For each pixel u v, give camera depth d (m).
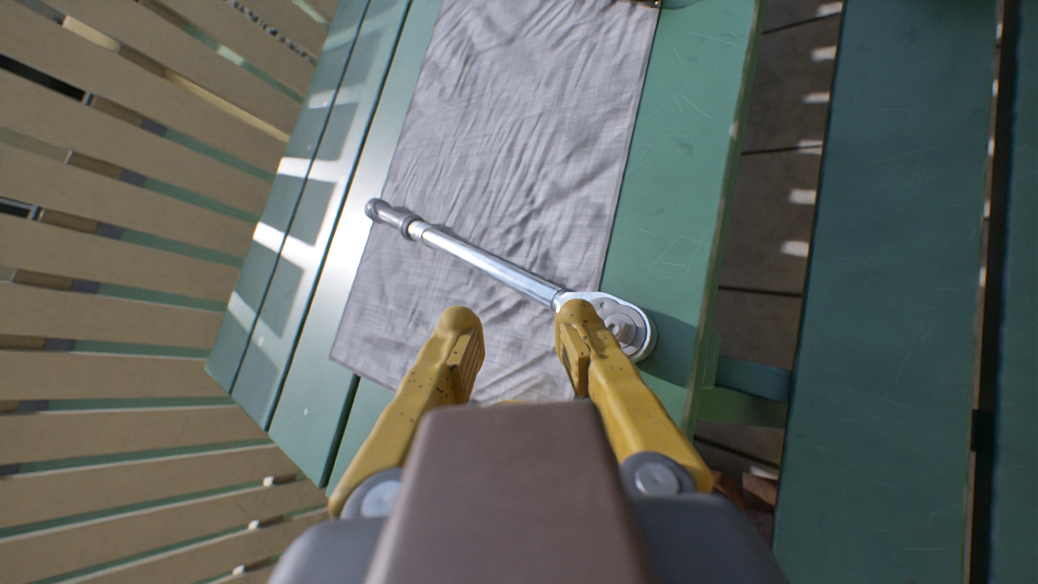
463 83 0.350
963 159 0.344
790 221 0.777
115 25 0.709
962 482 0.296
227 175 0.874
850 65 0.418
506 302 0.247
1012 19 0.359
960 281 0.325
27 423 0.680
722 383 0.437
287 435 0.368
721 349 0.789
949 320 0.322
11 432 0.667
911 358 0.329
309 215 0.484
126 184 0.744
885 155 0.378
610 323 0.172
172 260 0.813
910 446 0.316
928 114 0.367
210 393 0.898
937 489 0.302
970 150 0.343
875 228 0.367
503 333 0.241
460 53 0.367
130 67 0.730
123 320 0.763
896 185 0.367
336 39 0.612
